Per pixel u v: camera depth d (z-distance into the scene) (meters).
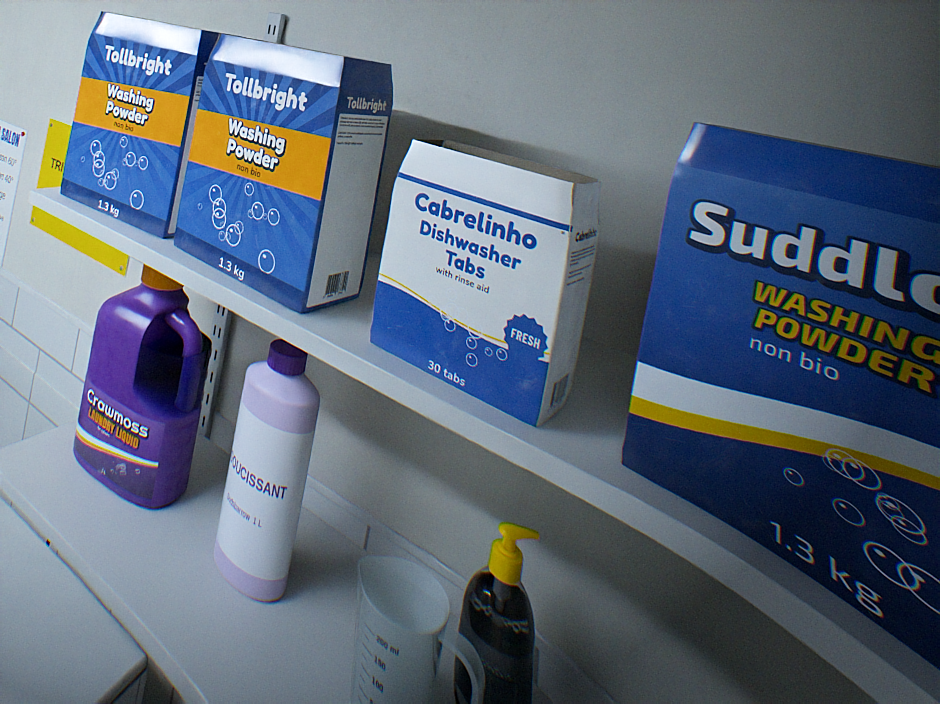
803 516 0.405
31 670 0.836
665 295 0.458
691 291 0.448
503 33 0.803
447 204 0.555
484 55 0.814
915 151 0.578
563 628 0.699
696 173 0.455
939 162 0.570
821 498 0.401
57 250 1.280
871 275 0.394
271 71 0.680
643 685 0.661
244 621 0.691
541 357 0.496
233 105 0.708
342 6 0.947
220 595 0.716
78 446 0.882
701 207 0.450
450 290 0.545
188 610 0.692
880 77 0.595
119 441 0.840
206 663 0.643
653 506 0.425
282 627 0.692
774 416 0.414
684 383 0.445
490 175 0.539
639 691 0.663
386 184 0.874
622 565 0.673
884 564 0.389
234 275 0.679
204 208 0.718
